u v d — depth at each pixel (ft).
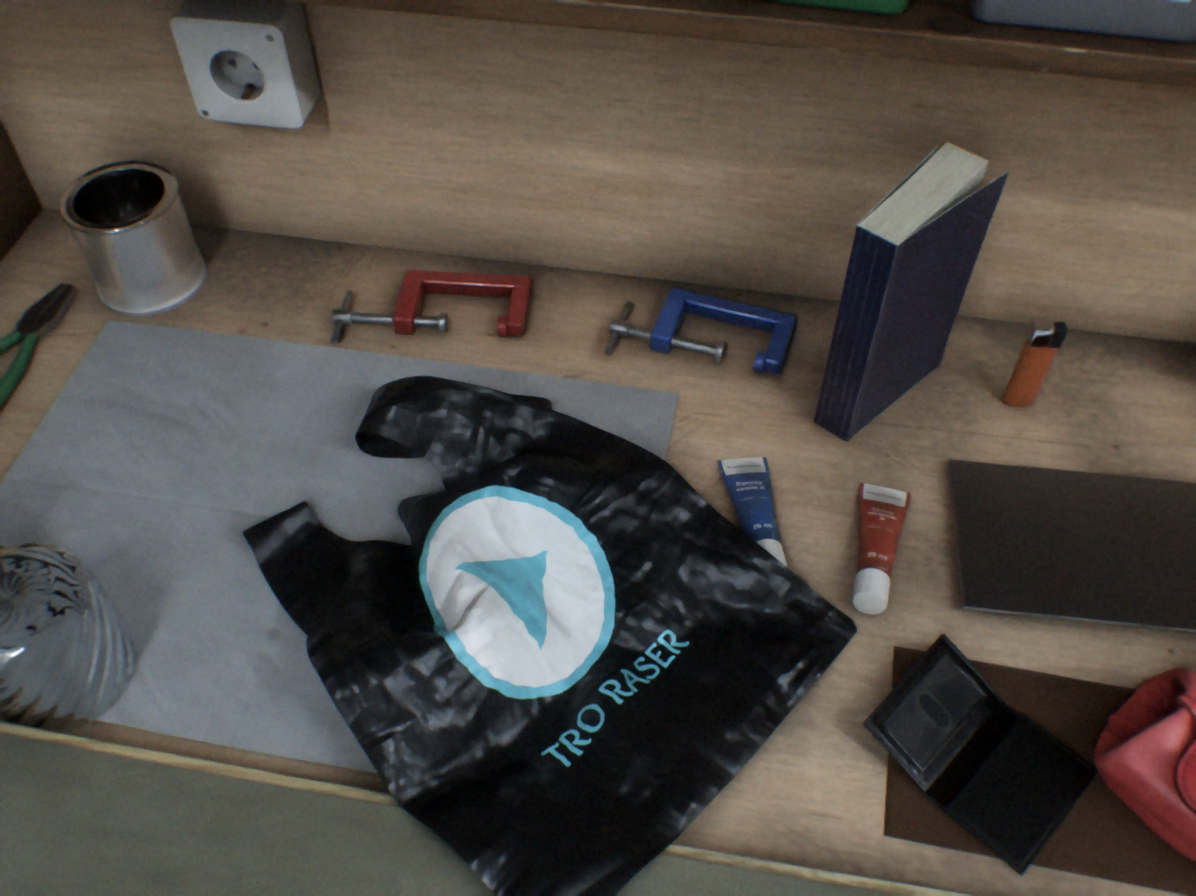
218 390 2.657
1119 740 2.012
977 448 2.541
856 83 2.384
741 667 2.132
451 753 1.997
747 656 2.151
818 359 2.725
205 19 2.387
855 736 2.086
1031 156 2.440
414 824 1.909
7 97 2.829
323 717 2.108
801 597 2.256
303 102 2.541
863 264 2.193
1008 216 2.569
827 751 2.067
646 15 1.933
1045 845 1.949
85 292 2.890
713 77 2.435
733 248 2.788
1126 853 1.938
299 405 2.626
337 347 2.755
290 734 2.086
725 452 2.535
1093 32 1.858
